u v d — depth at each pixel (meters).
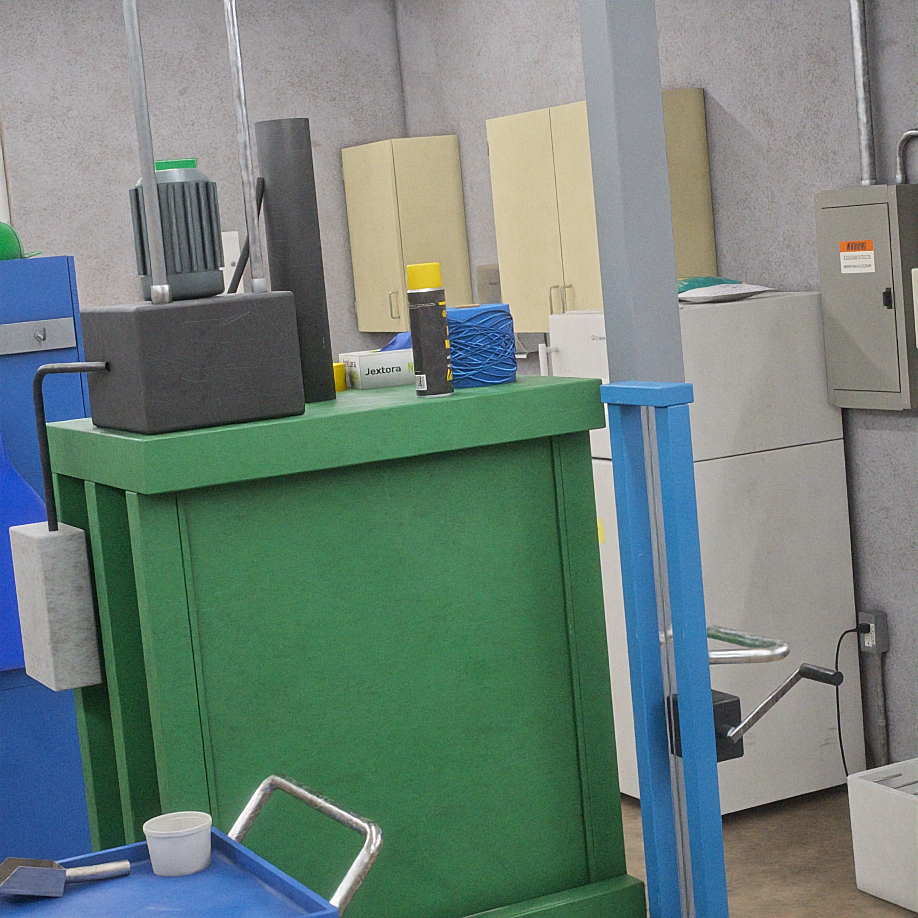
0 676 5.384
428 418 3.392
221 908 2.793
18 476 5.298
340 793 3.435
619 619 5.975
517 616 3.572
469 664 3.534
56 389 5.405
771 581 5.833
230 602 3.322
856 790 5.112
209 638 3.309
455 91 7.905
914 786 5.238
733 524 5.760
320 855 3.425
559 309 6.769
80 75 7.709
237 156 8.019
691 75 6.429
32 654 3.625
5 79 7.579
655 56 3.435
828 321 5.803
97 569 3.492
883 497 5.841
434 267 3.448
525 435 3.479
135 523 3.251
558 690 3.620
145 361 3.212
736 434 5.745
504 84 7.542
